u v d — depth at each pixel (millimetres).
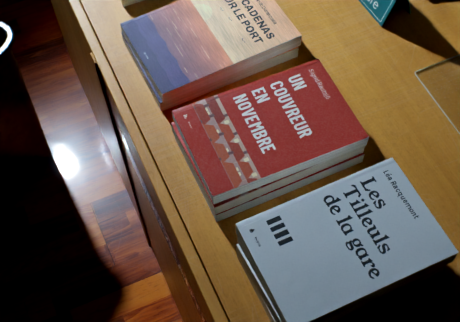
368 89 1044
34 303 1717
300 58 1076
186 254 915
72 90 2044
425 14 1117
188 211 947
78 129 1974
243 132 935
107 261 1769
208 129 939
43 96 2035
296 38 1042
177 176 975
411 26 1105
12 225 1825
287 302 771
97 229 1815
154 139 1006
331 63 1070
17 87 1614
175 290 1415
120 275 1750
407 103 1030
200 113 953
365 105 1030
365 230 813
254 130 937
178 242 925
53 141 1955
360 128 935
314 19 1116
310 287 779
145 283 1738
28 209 1848
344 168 973
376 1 1101
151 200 1089
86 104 2017
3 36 1538
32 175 1874
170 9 1074
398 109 1025
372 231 812
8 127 1661
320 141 926
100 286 1736
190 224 937
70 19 1291
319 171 951
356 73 1060
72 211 1843
